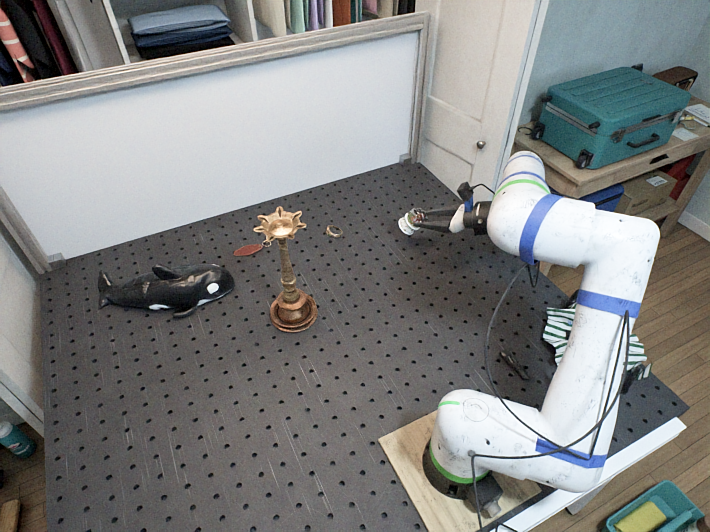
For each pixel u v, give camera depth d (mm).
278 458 1082
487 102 1626
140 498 1023
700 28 2426
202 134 1500
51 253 1526
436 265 1523
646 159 2038
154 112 1390
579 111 1892
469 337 1319
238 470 1064
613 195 2323
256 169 1672
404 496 1020
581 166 1941
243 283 1476
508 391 1198
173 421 1149
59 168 1370
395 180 1865
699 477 1802
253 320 1370
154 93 1357
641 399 1178
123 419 1155
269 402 1183
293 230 1131
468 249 1576
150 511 1004
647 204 2570
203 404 1181
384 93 1711
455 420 872
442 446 913
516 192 878
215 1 2014
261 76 1466
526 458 781
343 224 1675
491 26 1494
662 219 2899
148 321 1372
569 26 2003
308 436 1119
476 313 1380
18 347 1423
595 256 830
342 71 1580
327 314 1383
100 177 1441
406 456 1072
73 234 1518
